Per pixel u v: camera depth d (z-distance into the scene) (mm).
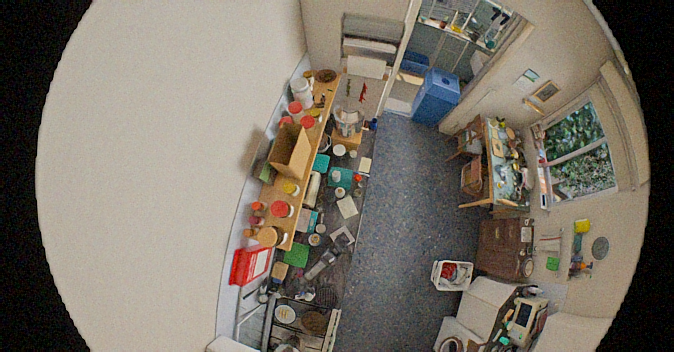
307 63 1005
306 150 816
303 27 780
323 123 952
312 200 1228
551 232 1129
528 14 537
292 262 1232
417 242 2136
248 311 762
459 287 1943
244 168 671
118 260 163
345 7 627
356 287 1971
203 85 354
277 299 1168
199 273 449
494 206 2248
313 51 941
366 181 1426
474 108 1874
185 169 370
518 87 1261
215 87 400
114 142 158
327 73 1029
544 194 1337
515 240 1435
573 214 873
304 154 795
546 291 903
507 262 1451
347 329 1801
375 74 918
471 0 1302
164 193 309
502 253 1579
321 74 1028
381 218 2222
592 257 469
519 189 1555
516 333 850
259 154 757
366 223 2202
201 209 455
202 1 214
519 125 1768
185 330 329
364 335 1774
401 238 2151
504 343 871
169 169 316
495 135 1776
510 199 1551
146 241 252
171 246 335
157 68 204
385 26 657
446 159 2438
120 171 182
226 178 564
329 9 649
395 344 1723
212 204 507
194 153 393
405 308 1884
